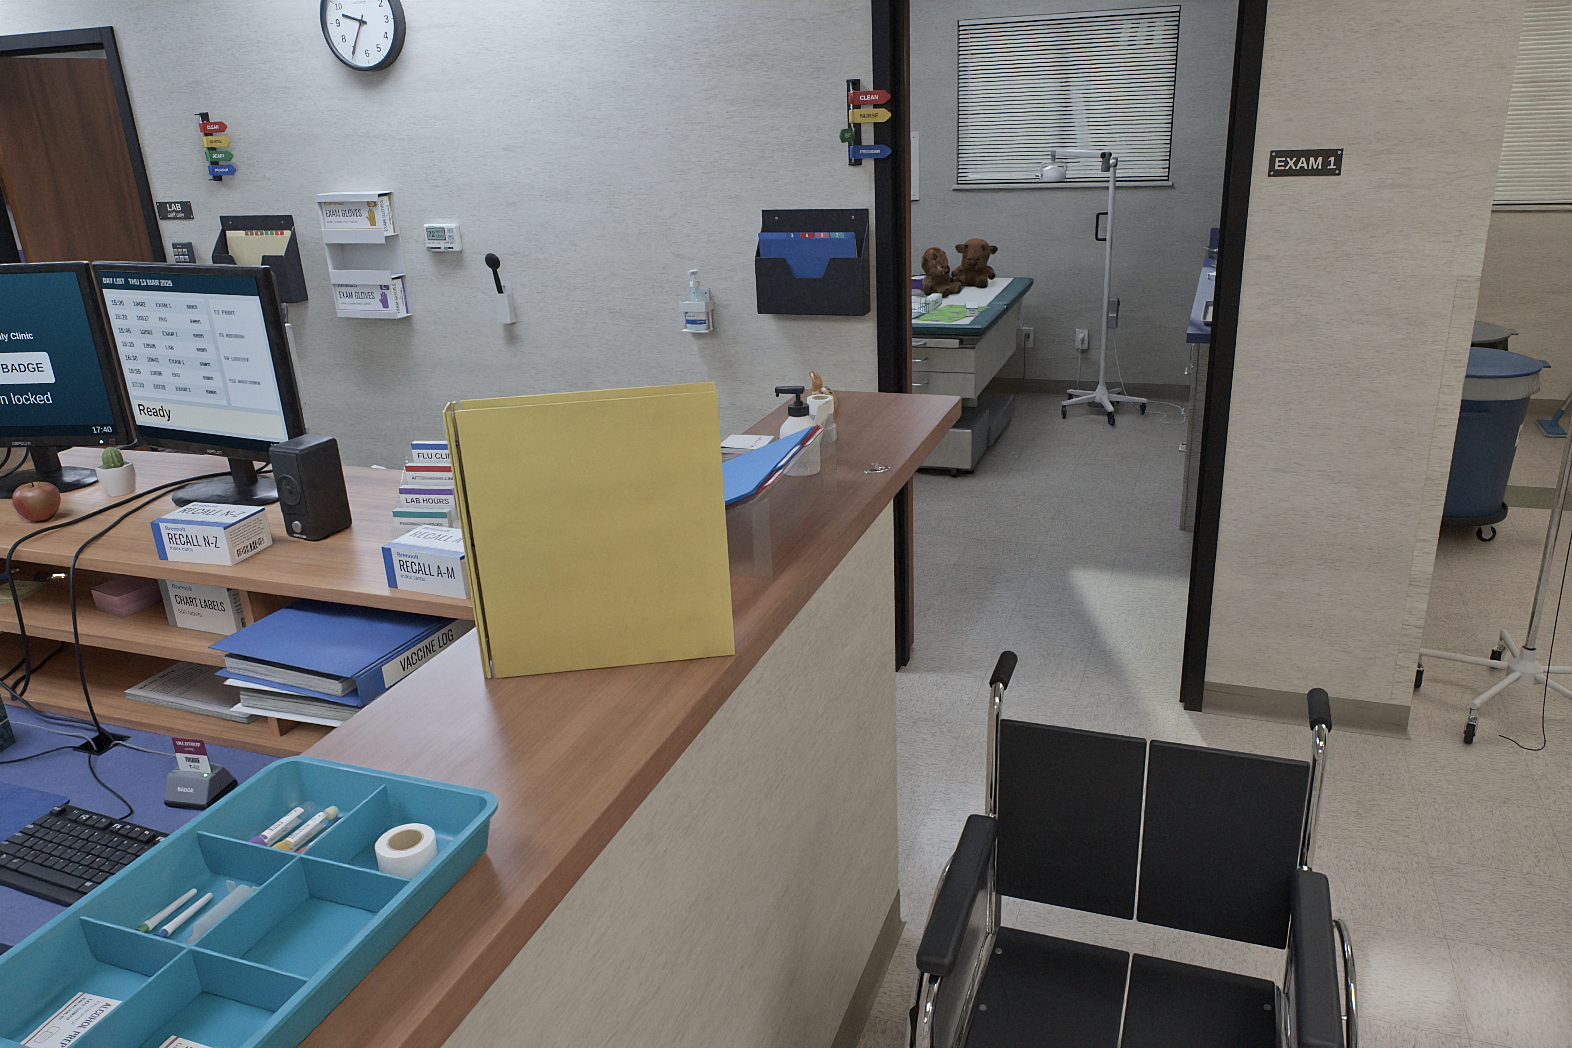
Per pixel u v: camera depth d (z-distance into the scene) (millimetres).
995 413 6262
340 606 1699
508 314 3884
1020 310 6821
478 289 3930
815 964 2096
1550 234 5904
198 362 1948
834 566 1567
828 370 3585
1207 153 6328
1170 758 1767
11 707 2002
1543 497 5095
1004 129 6680
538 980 1178
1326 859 2855
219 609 1818
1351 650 3319
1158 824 1813
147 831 1586
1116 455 5932
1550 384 6137
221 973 796
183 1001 797
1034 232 6793
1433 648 3845
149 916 888
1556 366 6098
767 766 1767
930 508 5325
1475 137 2788
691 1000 1563
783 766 1837
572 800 1017
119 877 870
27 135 4752
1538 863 2804
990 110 6669
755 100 3371
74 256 4990
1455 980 2462
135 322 1986
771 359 3639
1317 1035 1406
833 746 2086
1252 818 1753
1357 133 2871
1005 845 1926
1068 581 4489
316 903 897
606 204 3653
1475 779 3140
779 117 3364
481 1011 1085
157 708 1934
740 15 3301
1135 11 6220
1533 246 5948
